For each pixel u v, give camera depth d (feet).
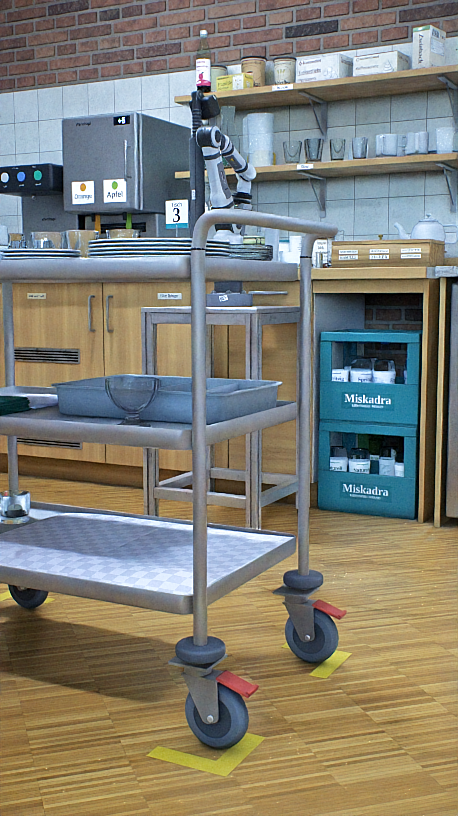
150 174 12.989
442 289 10.538
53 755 5.578
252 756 5.556
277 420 6.499
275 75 13.076
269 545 6.671
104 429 5.700
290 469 11.793
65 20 14.976
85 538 6.903
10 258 6.004
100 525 7.266
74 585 5.939
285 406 6.606
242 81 12.786
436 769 5.409
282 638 7.421
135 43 14.450
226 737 5.571
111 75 14.706
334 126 13.126
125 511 11.690
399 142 12.327
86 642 7.351
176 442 5.477
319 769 5.406
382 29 12.707
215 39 13.833
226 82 12.939
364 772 5.373
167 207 6.895
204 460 5.434
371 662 6.945
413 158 11.707
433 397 11.179
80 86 14.964
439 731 5.869
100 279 5.614
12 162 15.745
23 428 5.987
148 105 14.440
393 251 10.950
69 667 6.867
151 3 14.247
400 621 7.799
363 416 11.347
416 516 11.305
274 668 6.836
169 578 5.839
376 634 7.506
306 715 6.085
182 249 5.601
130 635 7.495
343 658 7.014
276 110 13.493
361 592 8.544
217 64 13.872
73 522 7.362
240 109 13.660
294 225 5.805
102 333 12.868
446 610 8.066
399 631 7.572
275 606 8.169
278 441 11.826
